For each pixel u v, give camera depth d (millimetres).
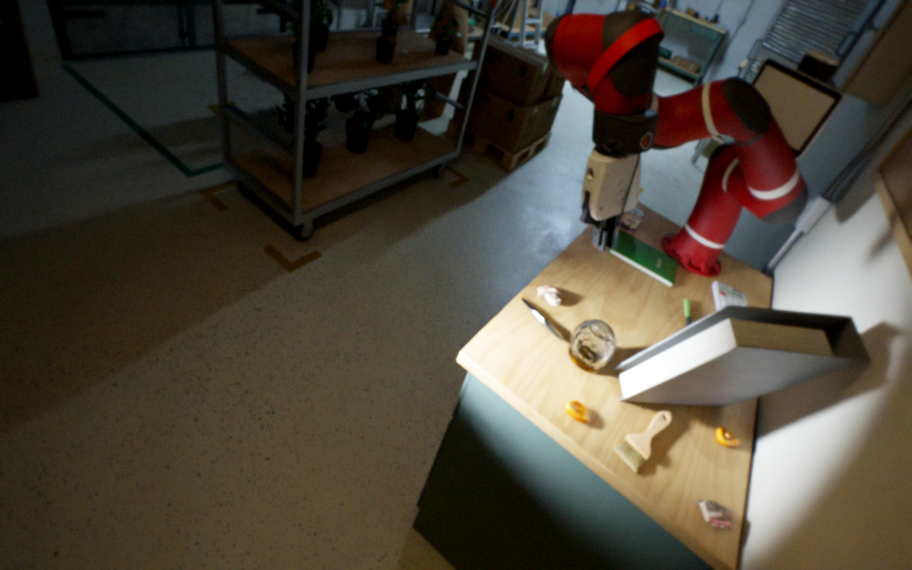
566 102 5084
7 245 1756
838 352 800
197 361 1615
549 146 3979
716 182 1297
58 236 1855
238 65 3539
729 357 725
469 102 2774
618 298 1228
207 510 1286
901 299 771
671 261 1430
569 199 3327
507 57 3090
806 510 685
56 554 1125
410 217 2622
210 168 2466
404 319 2031
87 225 1939
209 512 1283
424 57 2452
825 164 1834
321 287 2039
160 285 1812
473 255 2514
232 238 2116
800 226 1517
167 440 1394
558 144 4072
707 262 1448
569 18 720
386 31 2424
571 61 724
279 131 2950
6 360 1437
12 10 2249
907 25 1419
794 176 1034
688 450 908
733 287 1441
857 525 572
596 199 766
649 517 830
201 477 1344
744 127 911
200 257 1978
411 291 2174
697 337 775
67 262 1773
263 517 1312
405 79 2176
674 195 3931
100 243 1887
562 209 3184
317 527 1331
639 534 860
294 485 1399
